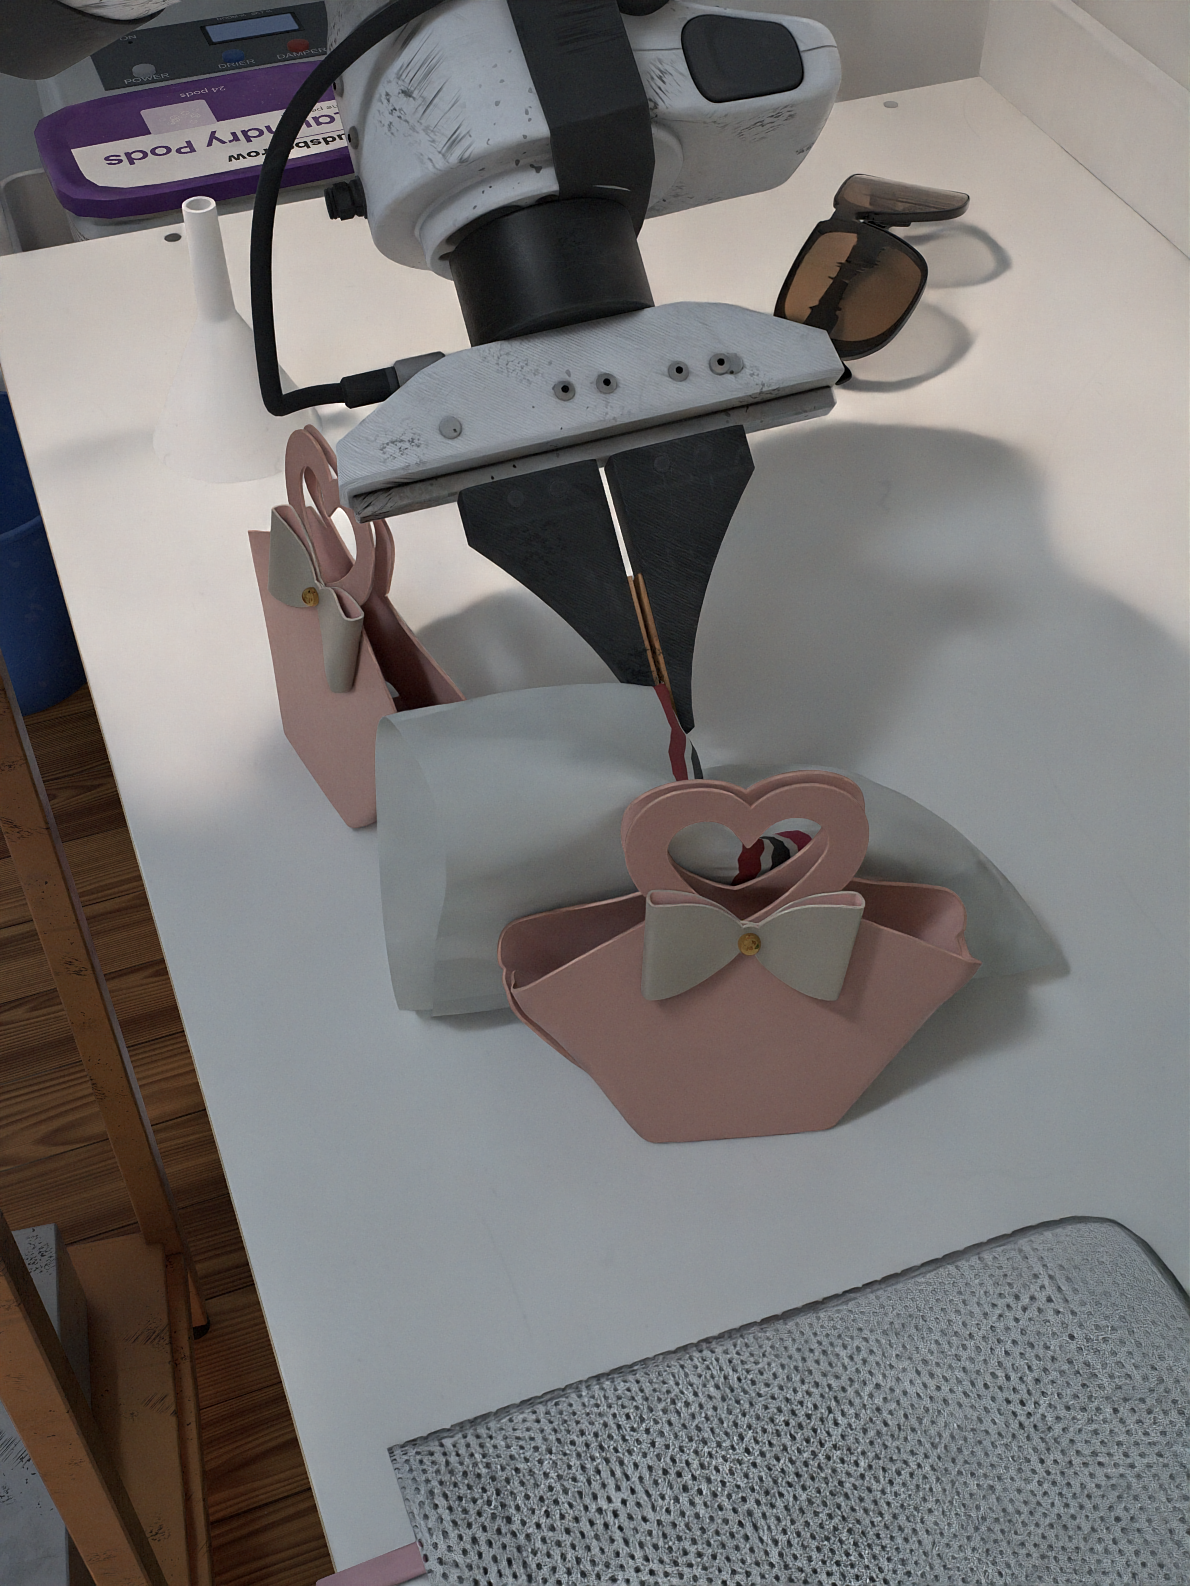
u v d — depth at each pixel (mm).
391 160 479
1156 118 837
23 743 983
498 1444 452
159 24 1725
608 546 493
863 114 940
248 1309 1467
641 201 500
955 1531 440
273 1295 485
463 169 471
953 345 794
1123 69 851
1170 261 842
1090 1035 543
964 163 905
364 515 490
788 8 1184
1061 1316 478
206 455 724
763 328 497
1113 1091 529
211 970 560
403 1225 499
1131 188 869
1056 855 592
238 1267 1492
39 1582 1073
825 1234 497
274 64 1668
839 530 707
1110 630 667
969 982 556
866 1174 510
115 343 796
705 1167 512
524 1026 545
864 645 661
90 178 921
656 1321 480
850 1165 512
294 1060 537
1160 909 576
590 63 464
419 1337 477
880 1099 527
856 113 941
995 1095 528
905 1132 520
